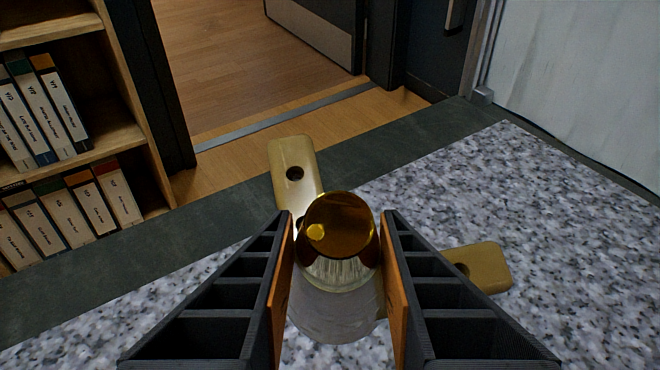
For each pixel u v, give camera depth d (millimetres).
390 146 733
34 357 470
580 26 644
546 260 552
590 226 593
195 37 2736
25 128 1079
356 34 2177
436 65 2010
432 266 109
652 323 487
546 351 76
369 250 110
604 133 667
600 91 648
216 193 655
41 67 1028
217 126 2015
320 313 154
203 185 1717
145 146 1368
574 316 494
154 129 1619
